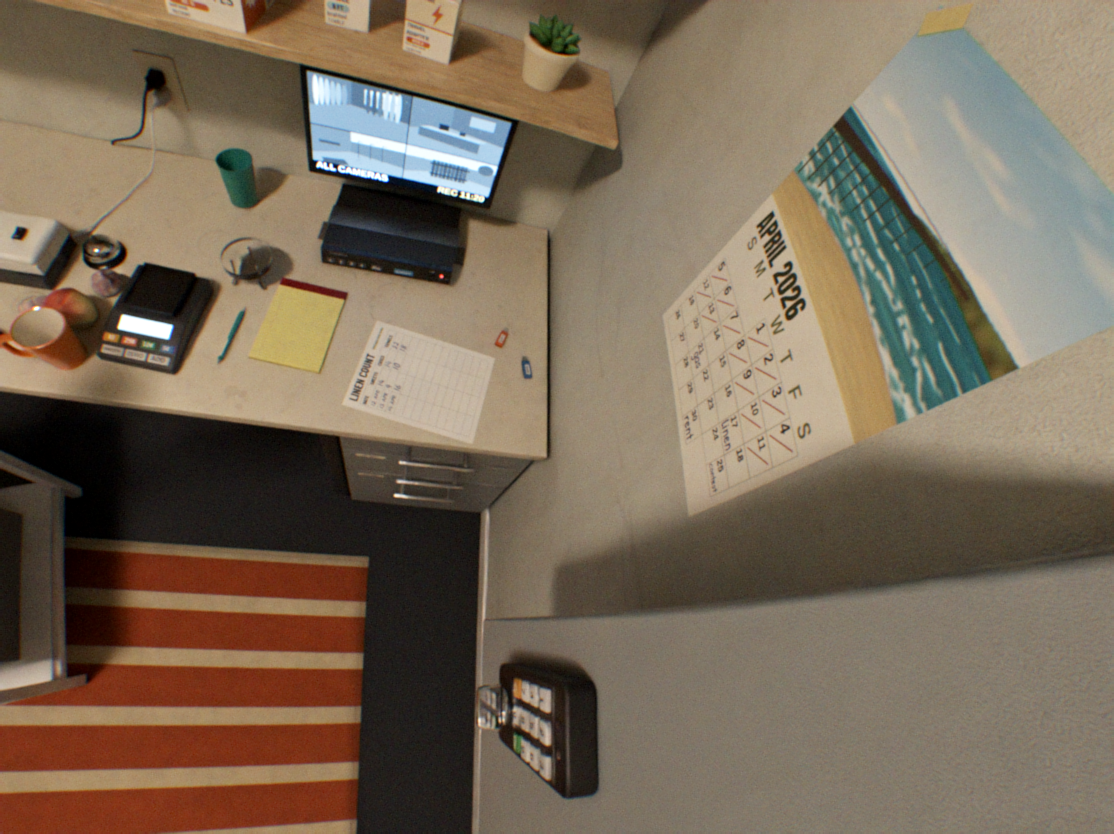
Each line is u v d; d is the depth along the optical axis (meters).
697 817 0.155
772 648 0.139
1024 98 0.243
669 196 0.691
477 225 1.227
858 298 0.357
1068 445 0.214
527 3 0.769
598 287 0.929
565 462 0.976
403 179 0.984
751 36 0.523
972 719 0.083
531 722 0.271
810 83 0.424
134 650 1.152
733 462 0.487
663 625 0.199
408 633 1.444
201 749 1.120
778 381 0.438
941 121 0.294
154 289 0.812
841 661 0.116
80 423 1.314
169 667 1.168
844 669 0.114
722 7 0.592
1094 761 0.065
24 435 1.241
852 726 0.108
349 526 1.511
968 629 0.088
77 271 0.822
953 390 0.276
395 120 0.851
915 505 0.293
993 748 0.079
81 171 0.900
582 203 1.099
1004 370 0.248
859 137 0.364
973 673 0.085
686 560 0.541
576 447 0.929
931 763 0.089
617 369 0.798
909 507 0.297
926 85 0.306
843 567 0.340
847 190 0.374
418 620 1.471
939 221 0.294
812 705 0.121
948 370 0.281
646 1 0.764
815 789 0.114
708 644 0.169
